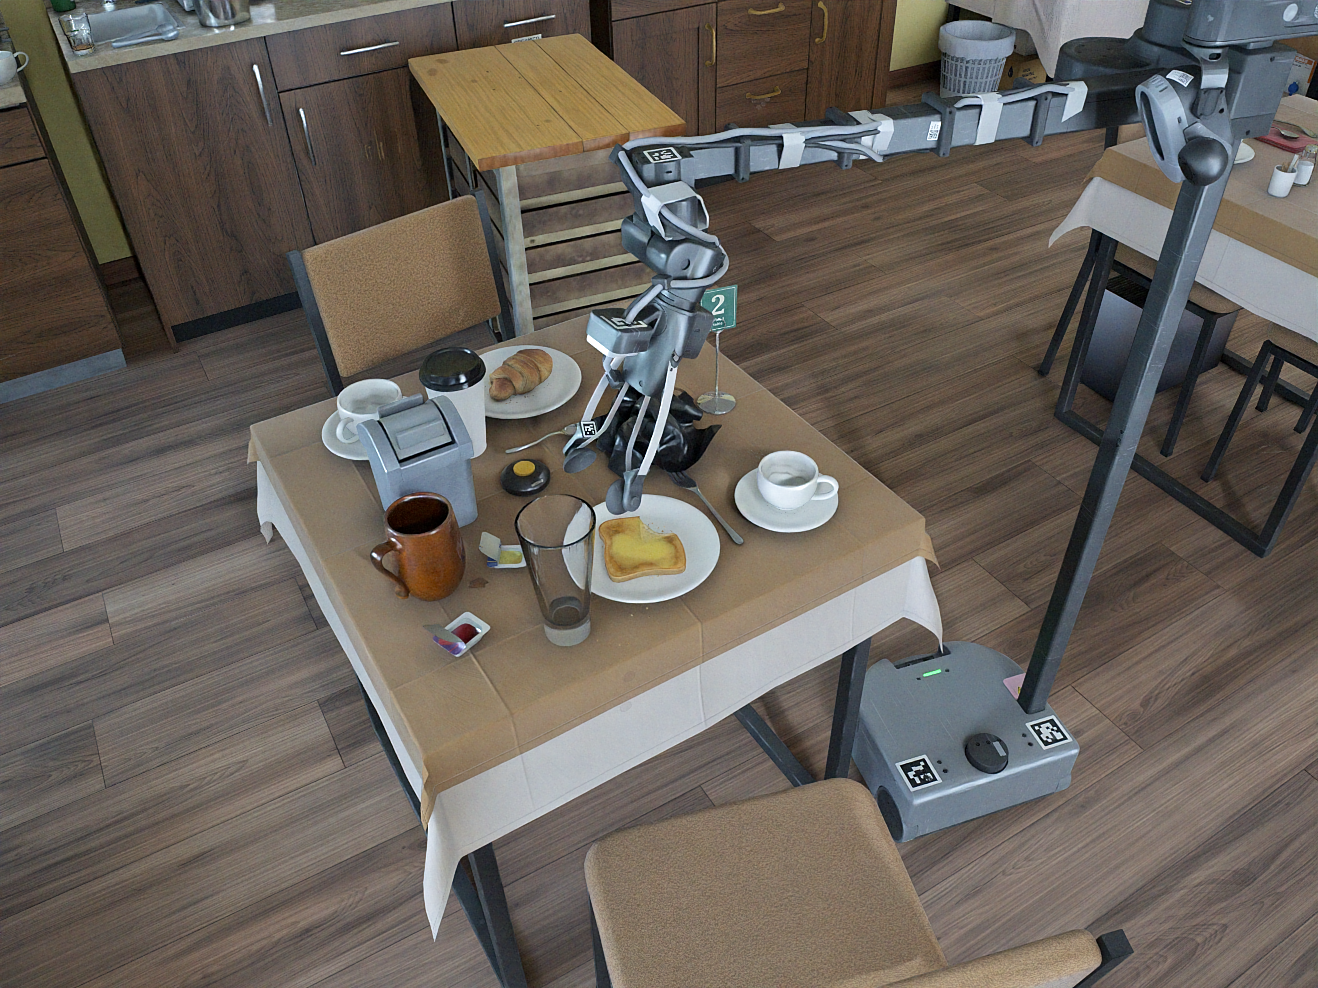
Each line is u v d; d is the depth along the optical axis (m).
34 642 2.250
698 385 1.623
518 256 2.533
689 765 1.974
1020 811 1.878
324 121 2.975
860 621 1.437
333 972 1.678
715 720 1.356
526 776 1.218
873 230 3.669
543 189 2.497
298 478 1.469
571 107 2.564
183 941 1.721
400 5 2.879
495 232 2.697
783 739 2.015
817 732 2.025
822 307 3.266
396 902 1.771
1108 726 2.016
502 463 1.484
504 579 1.304
